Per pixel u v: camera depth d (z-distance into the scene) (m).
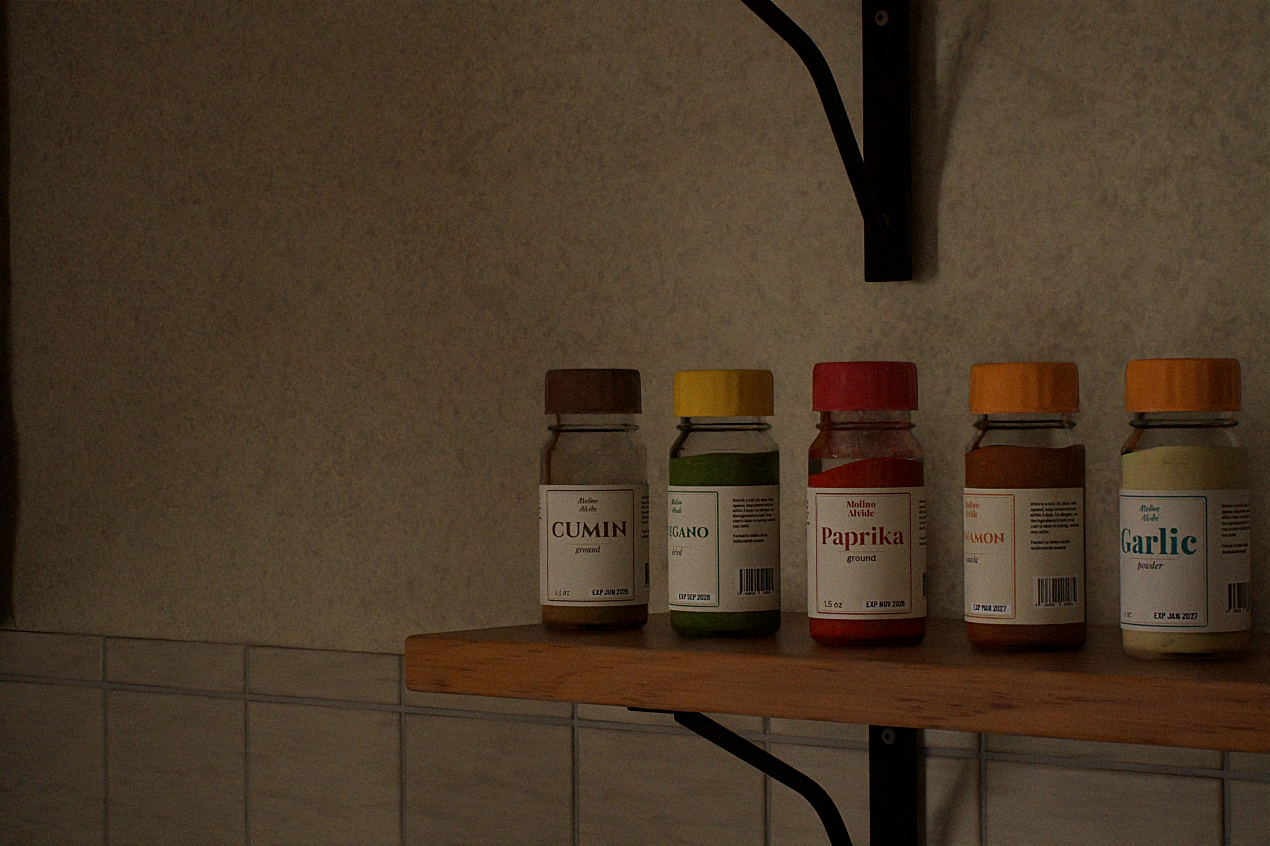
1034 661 0.971
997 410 1.012
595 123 1.322
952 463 1.197
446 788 1.374
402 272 1.402
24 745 1.580
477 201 1.370
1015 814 1.169
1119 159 1.145
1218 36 1.116
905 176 1.194
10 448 1.599
